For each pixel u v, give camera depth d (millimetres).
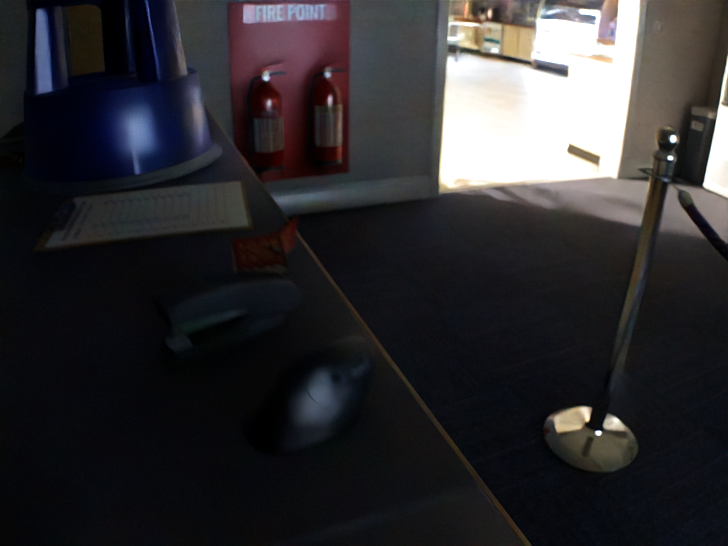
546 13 10361
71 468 388
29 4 869
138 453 409
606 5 8770
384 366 520
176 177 1010
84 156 929
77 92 902
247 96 2800
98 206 875
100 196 919
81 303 608
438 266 2726
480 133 5289
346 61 3001
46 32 894
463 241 2996
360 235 3042
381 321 2278
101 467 392
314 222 3198
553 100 7370
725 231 3267
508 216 3341
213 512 364
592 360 2039
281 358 528
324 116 2929
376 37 3014
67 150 924
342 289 2509
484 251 2889
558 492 1474
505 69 10472
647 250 1335
